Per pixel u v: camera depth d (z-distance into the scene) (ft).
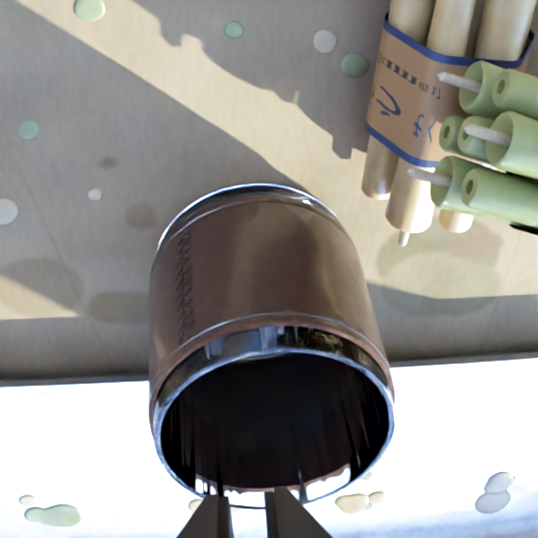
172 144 1.223
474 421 1.605
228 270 1.124
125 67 1.150
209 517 0.576
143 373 1.445
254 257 1.132
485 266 1.398
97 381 1.402
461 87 0.991
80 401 1.488
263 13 1.123
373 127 1.124
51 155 1.215
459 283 1.414
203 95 1.184
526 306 1.456
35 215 1.269
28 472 1.582
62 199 1.258
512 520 1.799
